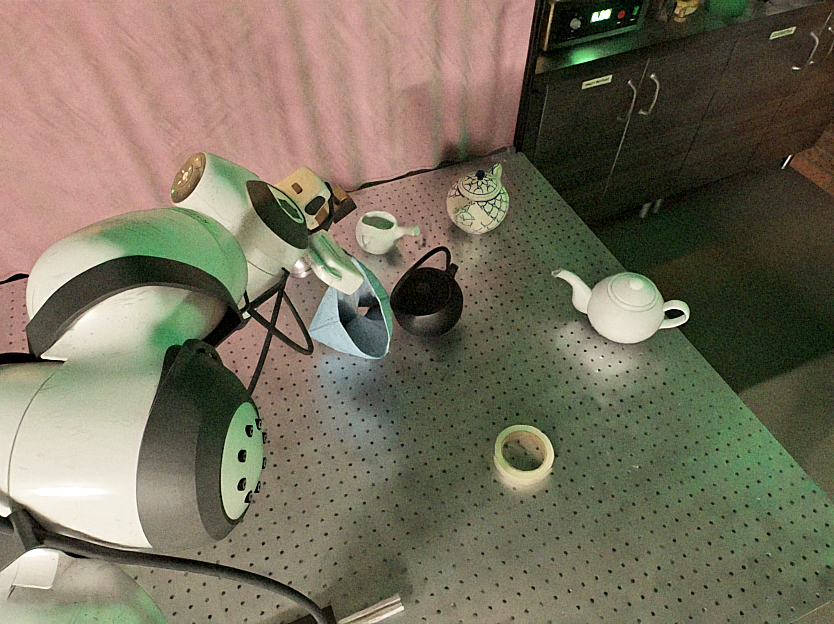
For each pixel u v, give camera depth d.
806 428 1.907
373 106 1.346
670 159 2.253
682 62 1.884
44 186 1.192
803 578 0.898
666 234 2.500
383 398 1.104
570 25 1.649
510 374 1.136
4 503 0.287
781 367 2.060
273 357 1.167
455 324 1.173
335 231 1.401
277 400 1.103
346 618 0.846
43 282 0.335
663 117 2.048
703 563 0.910
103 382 0.310
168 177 1.290
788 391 1.997
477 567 0.909
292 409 1.091
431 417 1.077
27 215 1.211
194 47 1.106
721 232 2.505
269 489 0.992
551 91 1.740
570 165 2.028
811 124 2.499
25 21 0.972
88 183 1.220
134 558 0.305
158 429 0.293
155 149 1.228
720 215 2.574
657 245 2.457
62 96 1.079
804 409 1.952
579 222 1.415
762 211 2.589
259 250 0.648
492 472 1.008
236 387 0.336
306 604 0.388
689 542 0.930
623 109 1.931
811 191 2.674
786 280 2.324
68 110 1.100
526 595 0.882
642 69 1.831
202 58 1.126
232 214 0.650
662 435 1.050
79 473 0.285
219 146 1.272
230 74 1.166
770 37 1.973
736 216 2.569
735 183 2.716
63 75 1.052
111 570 0.322
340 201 0.829
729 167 2.477
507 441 1.045
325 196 0.779
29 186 1.172
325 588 0.891
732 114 2.207
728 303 2.250
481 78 1.407
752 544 0.927
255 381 0.619
